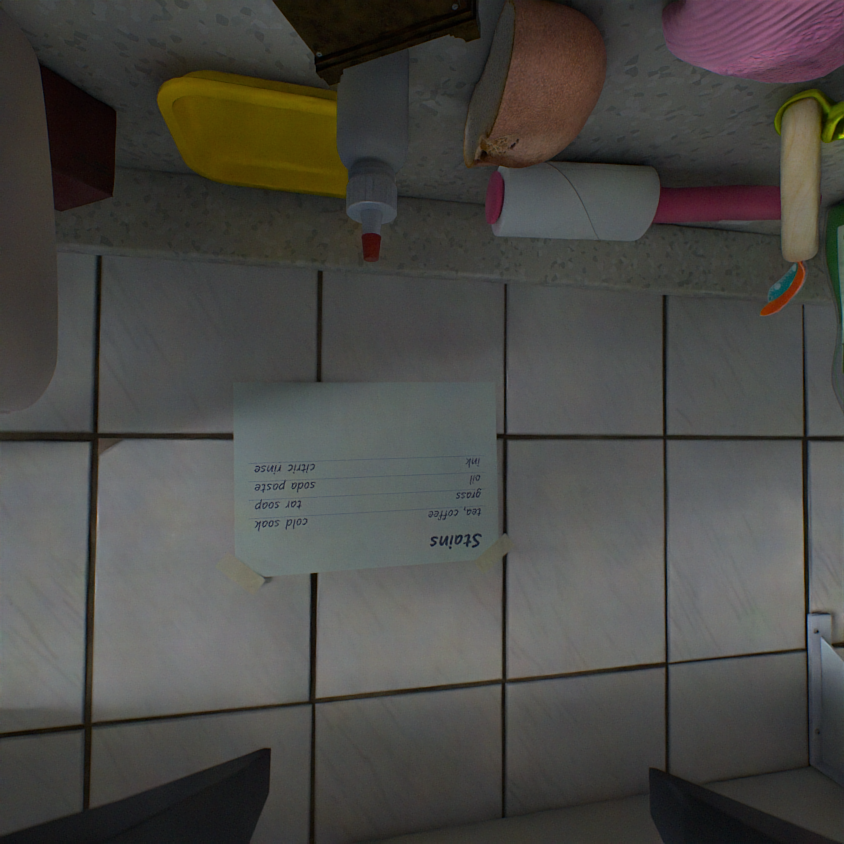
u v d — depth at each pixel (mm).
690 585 420
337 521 359
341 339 364
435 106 257
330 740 356
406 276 369
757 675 432
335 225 347
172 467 338
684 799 89
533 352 395
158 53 221
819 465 451
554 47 183
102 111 253
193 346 343
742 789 406
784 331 447
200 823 81
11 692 315
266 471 349
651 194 296
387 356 371
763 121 267
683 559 419
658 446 418
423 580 372
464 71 231
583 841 354
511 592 387
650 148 294
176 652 336
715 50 156
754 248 420
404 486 370
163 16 201
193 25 205
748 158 304
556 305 401
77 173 242
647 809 384
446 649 375
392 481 368
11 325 115
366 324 368
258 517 347
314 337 360
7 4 196
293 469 353
